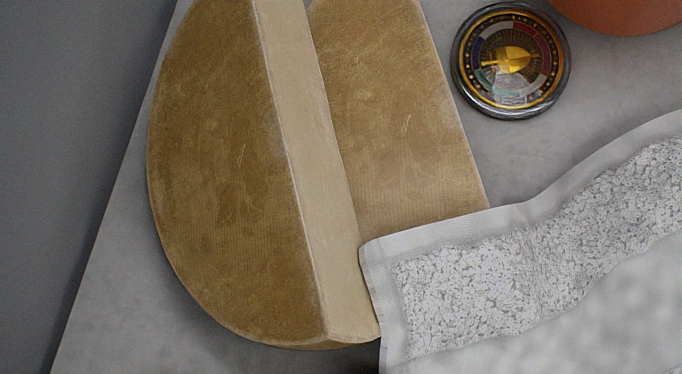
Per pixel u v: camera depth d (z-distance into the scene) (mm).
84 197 506
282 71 477
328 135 484
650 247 490
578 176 514
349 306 460
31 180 433
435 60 510
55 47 419
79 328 511
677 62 541
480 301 482
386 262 472
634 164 505
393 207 496
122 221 522
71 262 514
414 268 477
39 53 405
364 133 503
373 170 499
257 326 467
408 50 511
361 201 497
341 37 514
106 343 510
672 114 514
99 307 513
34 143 426
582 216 507
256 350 510
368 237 493
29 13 386
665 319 483
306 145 472
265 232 467
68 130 460
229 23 485
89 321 512
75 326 512
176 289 516
